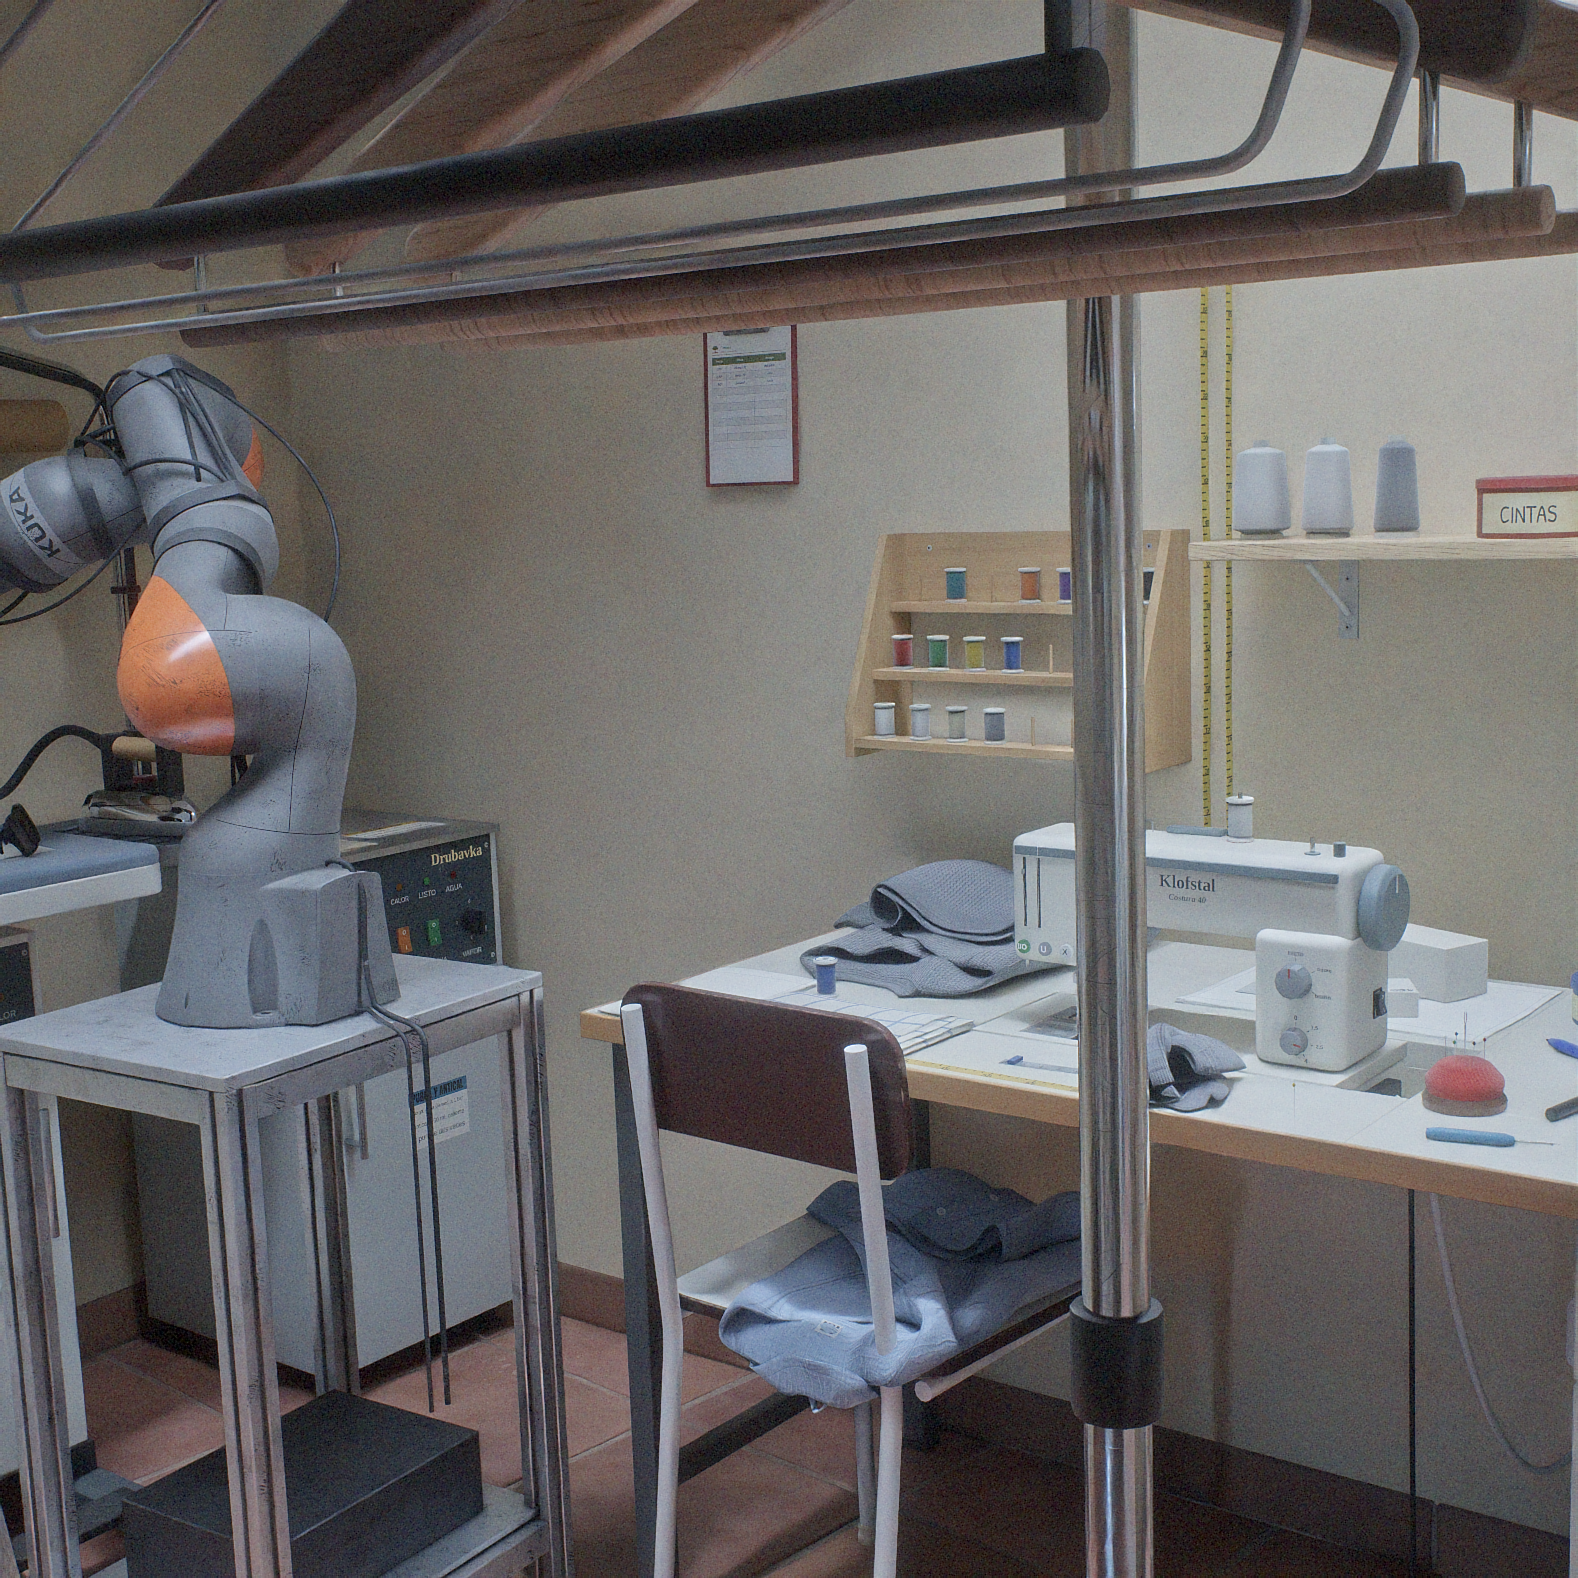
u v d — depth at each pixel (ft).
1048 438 8.775
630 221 9.987
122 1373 10.787
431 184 1.269
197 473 7.771
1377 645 8.030
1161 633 8.300
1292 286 8.036
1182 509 8.447
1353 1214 8.425
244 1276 6.775
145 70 10.784
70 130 10.470
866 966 8.288
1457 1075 6.263
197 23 1.849
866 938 8.483
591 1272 11.135
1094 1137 2.469
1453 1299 7.014
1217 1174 8.777
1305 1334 8.632
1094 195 2.300
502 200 1.246
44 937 10.645
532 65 2.071
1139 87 8.304
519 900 11.103
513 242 10.466
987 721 8.660
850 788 9.664
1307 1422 8.683
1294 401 8.096
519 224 2.383
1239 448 8.261
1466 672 7.834
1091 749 2.398
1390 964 7.687
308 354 11.512
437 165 1.271
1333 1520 8.641
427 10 1.899
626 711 10.446
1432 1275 8.255
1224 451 8.301
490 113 2.114
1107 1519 2.534
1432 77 1.380
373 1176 10.270
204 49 11.055
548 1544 8.157
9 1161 7.344
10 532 8.134
